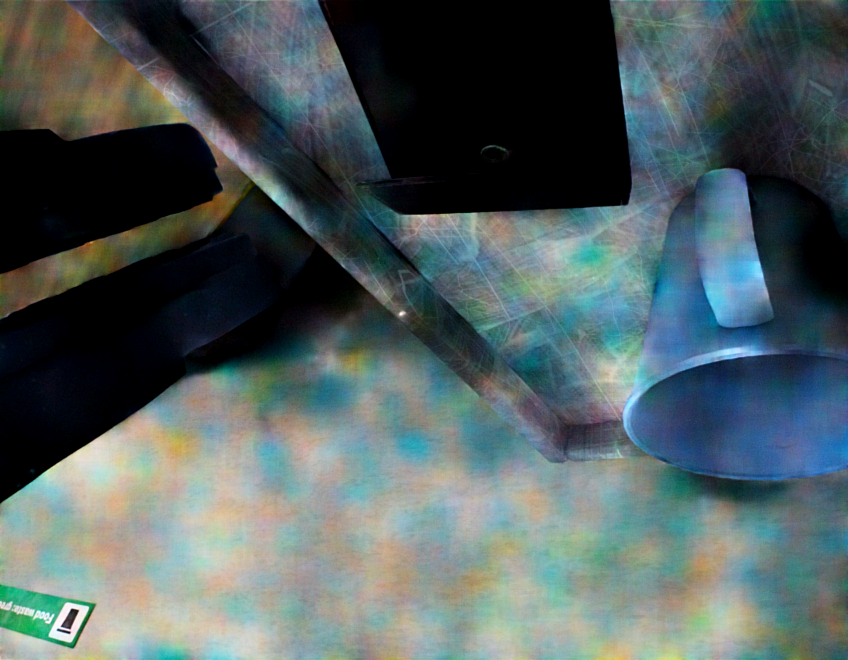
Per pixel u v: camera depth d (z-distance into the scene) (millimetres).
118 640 694
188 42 208
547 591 507
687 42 182
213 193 75
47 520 975
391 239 277
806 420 202
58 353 51
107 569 805
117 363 56
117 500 916
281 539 697
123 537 841
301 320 1035
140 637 682
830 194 215
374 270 265
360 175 251
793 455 197
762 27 173
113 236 454
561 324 302
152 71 201
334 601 600
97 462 1030
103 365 54
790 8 166
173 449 942
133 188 64
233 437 888
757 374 221
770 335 153
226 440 891
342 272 1088
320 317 1013
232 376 1013
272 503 748
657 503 519
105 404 54
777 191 205
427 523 620
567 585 503
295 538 688
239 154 225
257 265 77
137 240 453
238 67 219
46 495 1038
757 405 214
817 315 157
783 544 441
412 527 625
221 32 208
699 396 216
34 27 316
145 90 342
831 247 185
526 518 571
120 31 190
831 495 449
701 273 153
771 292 165
